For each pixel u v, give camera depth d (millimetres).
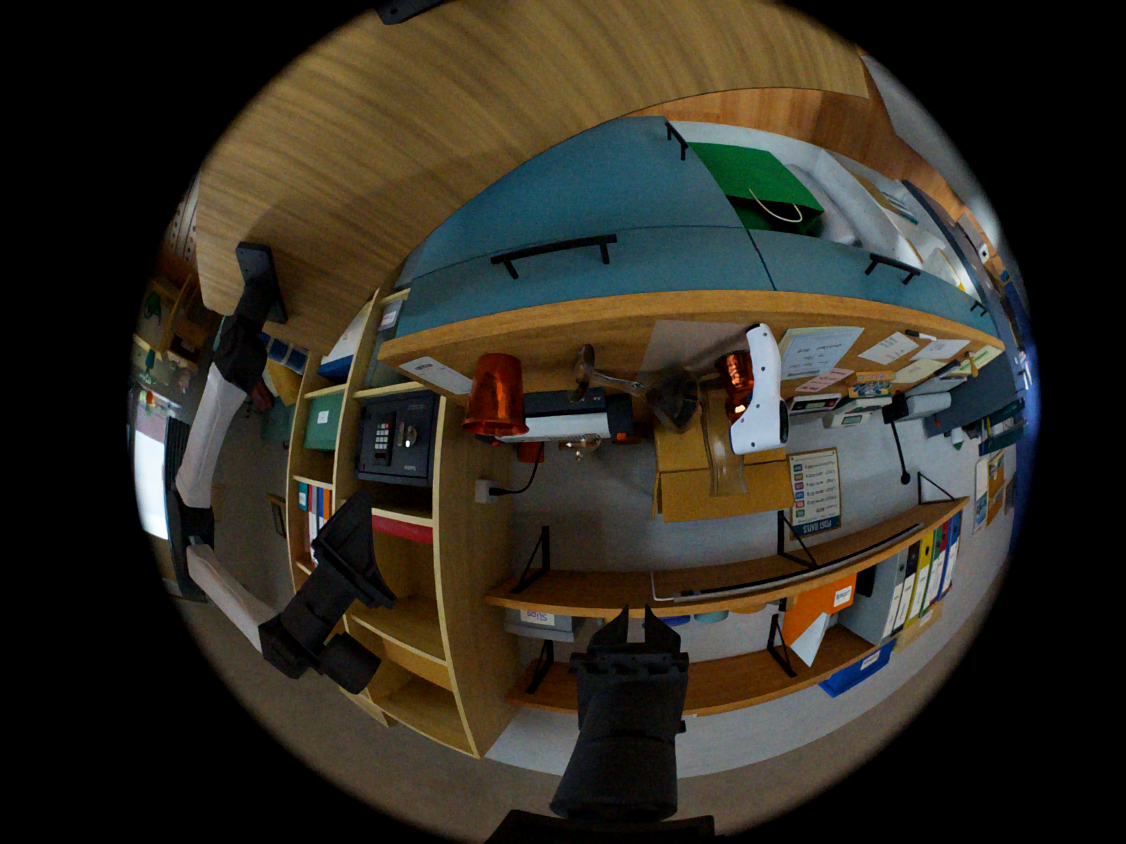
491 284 379
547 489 900
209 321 620
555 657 723
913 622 242
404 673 599
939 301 216
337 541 188
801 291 288
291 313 279
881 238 373
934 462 560
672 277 326
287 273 203
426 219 208
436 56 55
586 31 56
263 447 1433
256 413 1285
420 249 895
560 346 371
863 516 637
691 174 387
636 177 404
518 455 901
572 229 383
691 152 414
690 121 547
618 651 149
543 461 850
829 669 329
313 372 855
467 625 525
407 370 417
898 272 257
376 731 435
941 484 514
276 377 894
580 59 80
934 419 514
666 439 594
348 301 298
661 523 805
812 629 438
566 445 703
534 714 642
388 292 861
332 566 177
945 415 475
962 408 363
